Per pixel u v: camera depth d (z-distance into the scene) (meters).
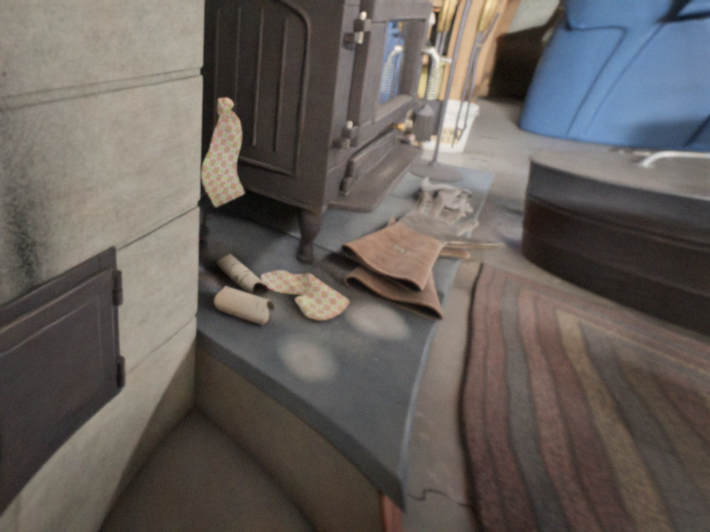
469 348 0.885
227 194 0.774
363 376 0.606
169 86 0.524
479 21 1.176
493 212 1.470
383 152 1.032
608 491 0.735
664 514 0.738
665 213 1.018
